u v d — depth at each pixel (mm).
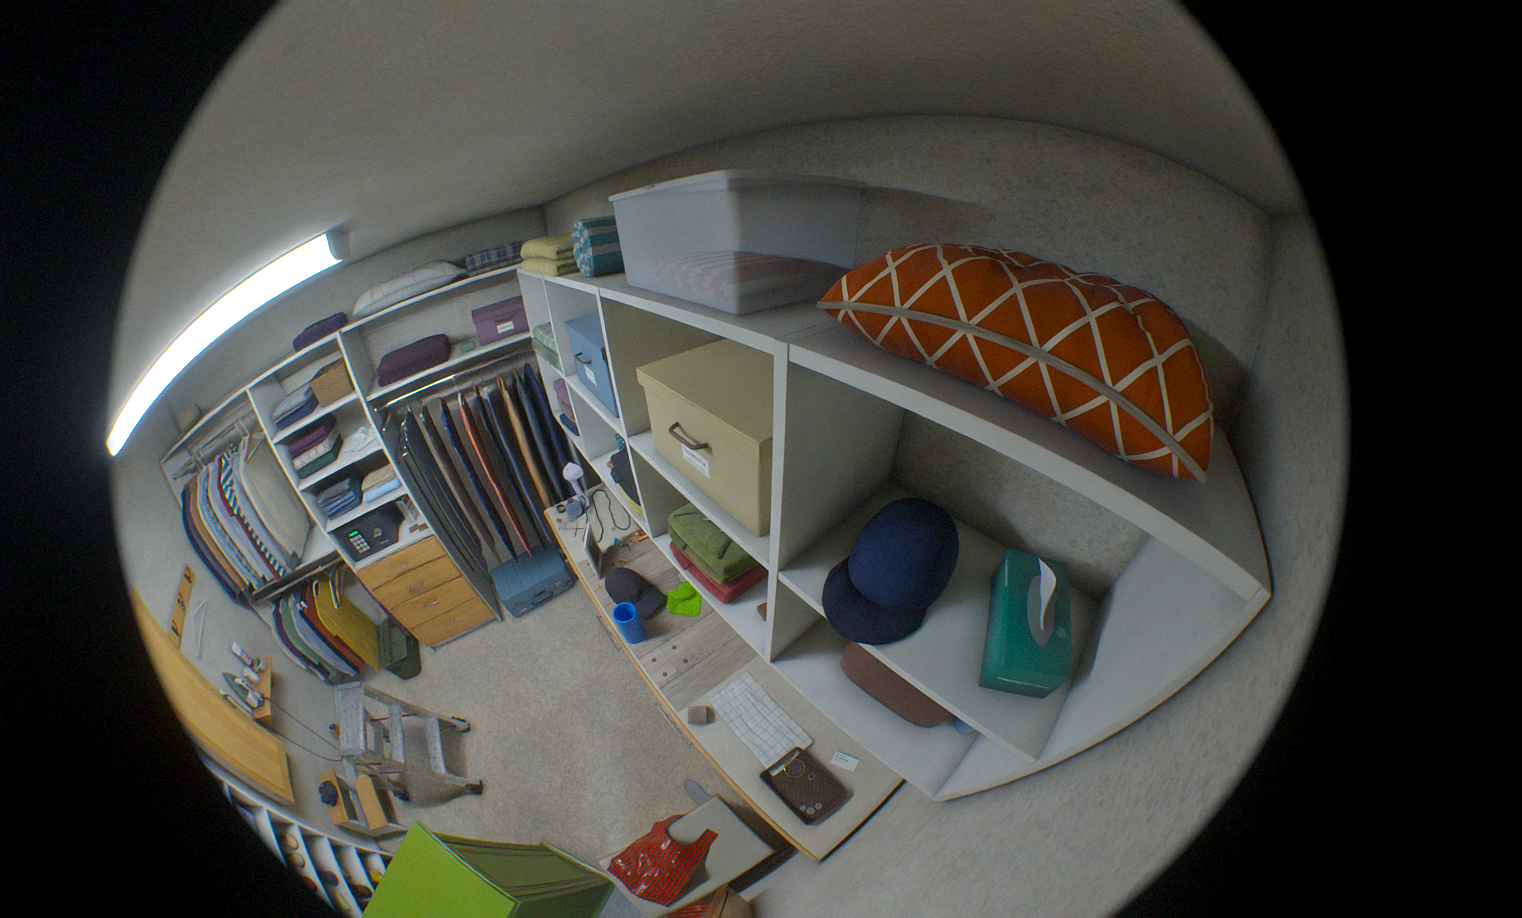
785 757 916
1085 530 408
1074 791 146
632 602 1422
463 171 494
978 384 266
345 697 904
